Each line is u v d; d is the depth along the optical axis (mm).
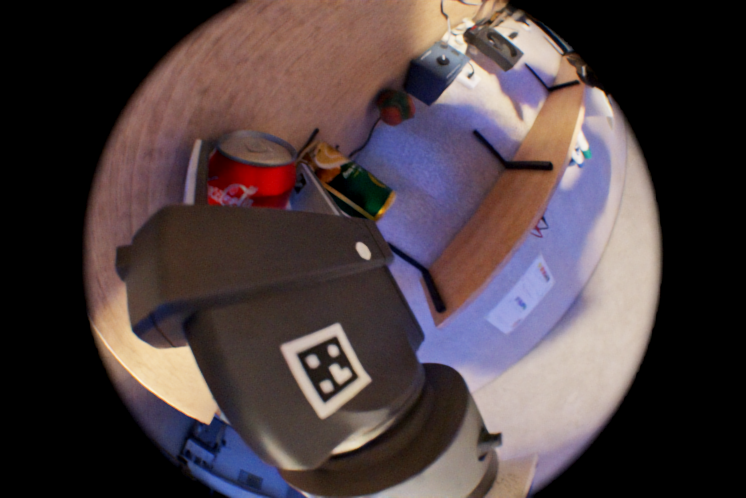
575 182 459
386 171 543
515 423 591
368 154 523
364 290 64
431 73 211
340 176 201
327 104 155
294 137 155
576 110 158
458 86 396
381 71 176
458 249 548
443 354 868
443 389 53
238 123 75
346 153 392
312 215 60
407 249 642
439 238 621
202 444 975
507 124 430
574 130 189
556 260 629
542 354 792
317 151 191
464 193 555
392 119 280
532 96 339
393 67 188
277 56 51
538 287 691
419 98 334
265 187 77
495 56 207
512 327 797
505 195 445
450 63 191
